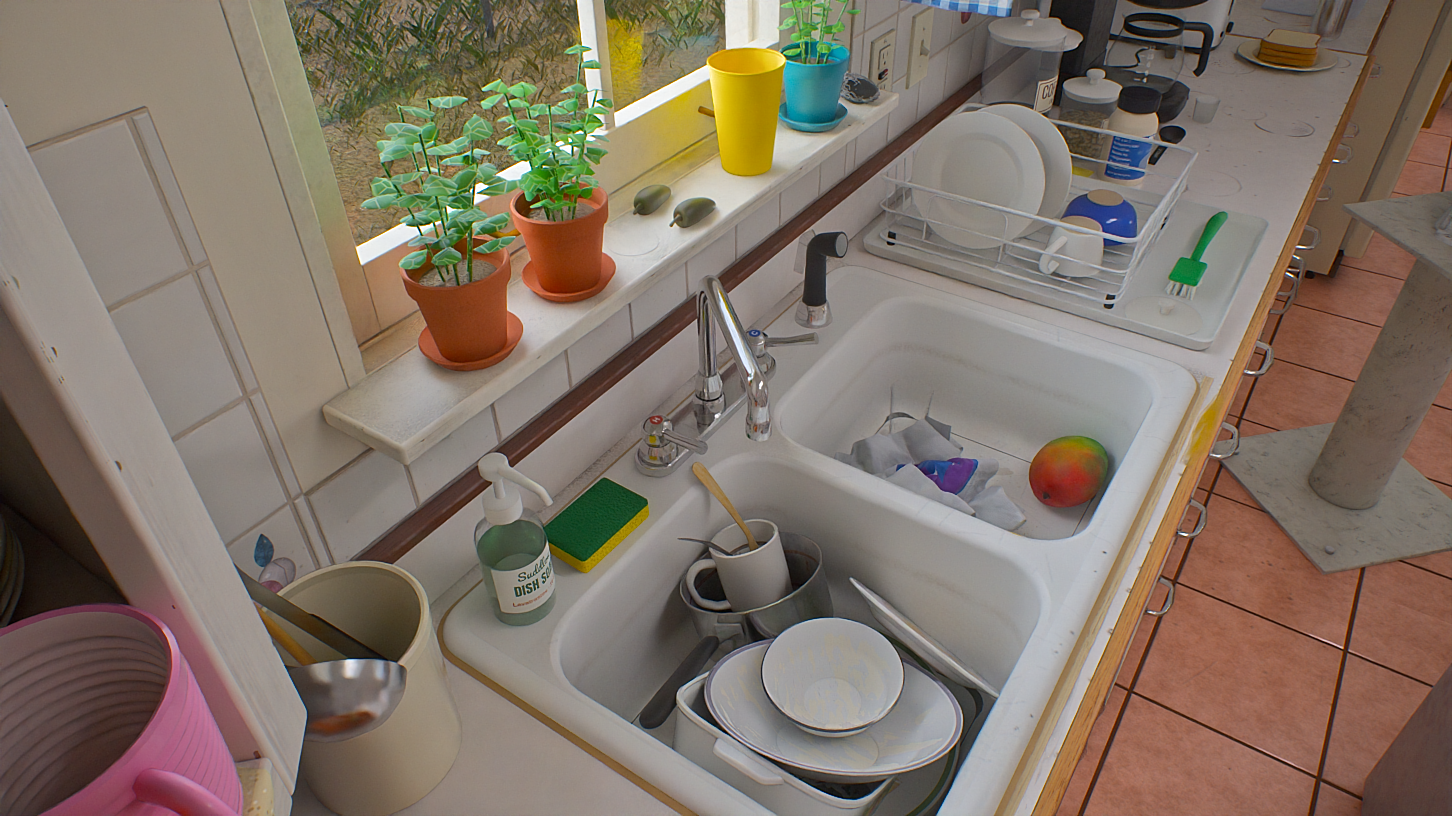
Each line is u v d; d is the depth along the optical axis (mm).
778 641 974
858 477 1086
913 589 1091
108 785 294
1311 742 1824
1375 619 2047
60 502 451
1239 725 1856
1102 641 912
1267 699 1900
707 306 1068
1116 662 893
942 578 1057
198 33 614
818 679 984
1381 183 2857
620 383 1115
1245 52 2126
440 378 819
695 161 1152
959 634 1083
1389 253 3238
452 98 739
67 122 569
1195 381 1213
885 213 1599
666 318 1184
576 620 948
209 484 726
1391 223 1945
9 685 346
